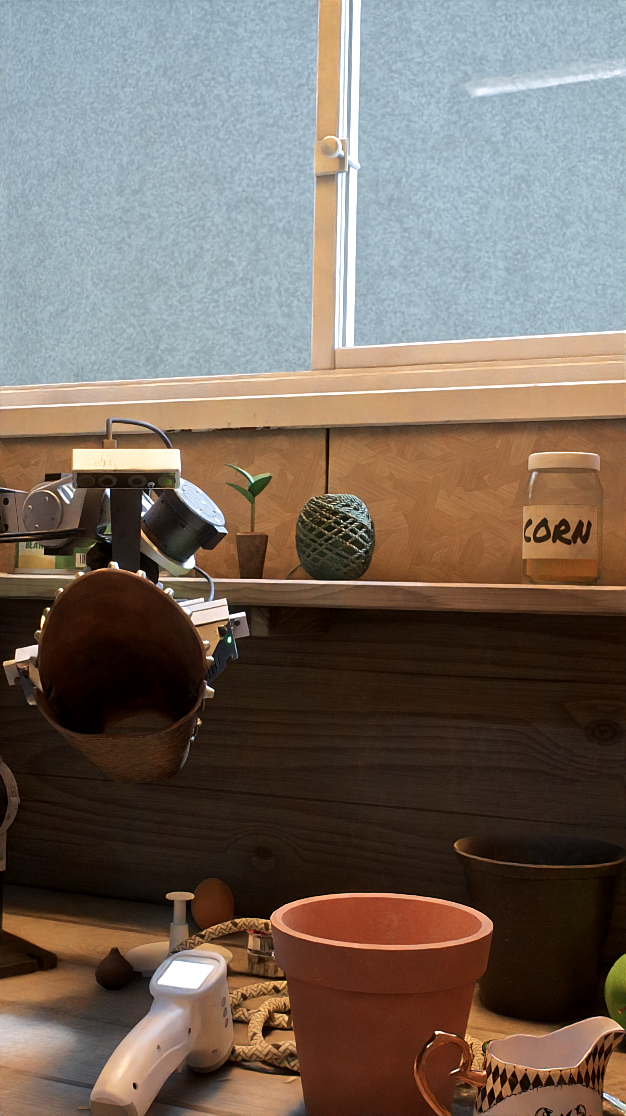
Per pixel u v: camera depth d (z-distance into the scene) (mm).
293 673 1454
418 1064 781
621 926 1302
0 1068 1007
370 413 1451
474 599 1199
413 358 1522
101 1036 1077
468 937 880
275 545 1498
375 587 1239
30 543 1457
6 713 1608
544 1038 829
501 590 1189
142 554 1234
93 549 1235
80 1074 993
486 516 1399
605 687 1315
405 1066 871
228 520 1524
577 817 1323
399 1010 864
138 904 1517
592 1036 822
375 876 1408
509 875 1124
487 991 1165
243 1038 1078
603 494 1349
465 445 1410
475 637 1371
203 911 1383
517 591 1183
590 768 1319
